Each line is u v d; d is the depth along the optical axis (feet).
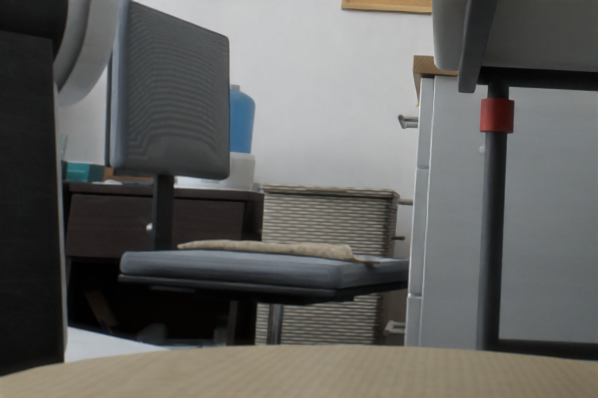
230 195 7.990
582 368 1.520
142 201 7.954
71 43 3.143
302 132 9.620
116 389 1.155
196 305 9.016
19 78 2.945
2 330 2.564
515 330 3.981
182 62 6.678
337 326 7.650
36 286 2.687
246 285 5.448
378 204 7.849
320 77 9.750
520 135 4.161
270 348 1.573
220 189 8.006
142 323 8.962
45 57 3.047
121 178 8.642
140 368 1.315
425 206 4.084
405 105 9.721
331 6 9.918
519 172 4.125
